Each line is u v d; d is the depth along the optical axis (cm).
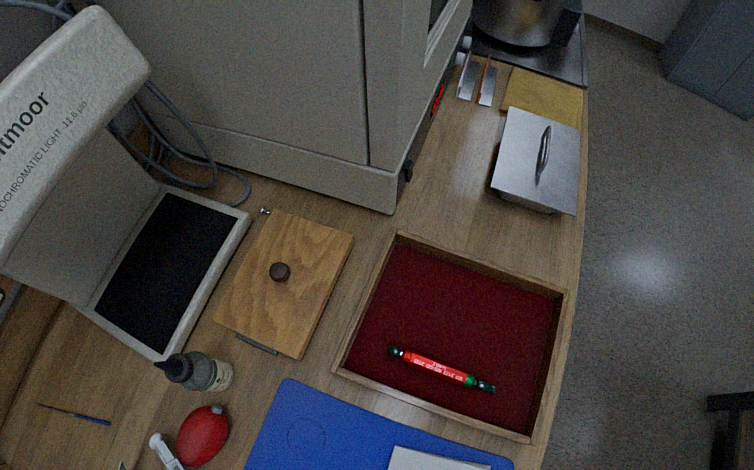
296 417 36.1
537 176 44.8
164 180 51.3
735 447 84.4
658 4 189.2
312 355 39.5
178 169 52.2
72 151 18.2
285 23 23.4
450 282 42.5
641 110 186.8
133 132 47.3
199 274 40.6
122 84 20.1
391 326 40.2
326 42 24.0
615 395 115.2
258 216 47.9
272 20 23.4
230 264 44.7
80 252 35.7
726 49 159.7
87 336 39.9
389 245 41.9
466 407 36.0
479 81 60.7
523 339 39.2
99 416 35.2
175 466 29.7
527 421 34.6
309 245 41.8
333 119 32.2
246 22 24.2
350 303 42.3
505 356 38.4
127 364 38.5
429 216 47.6
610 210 152.3
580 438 109.1
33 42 27.4
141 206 43.9
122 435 34.4
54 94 16.1
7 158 14.4
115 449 33.6
